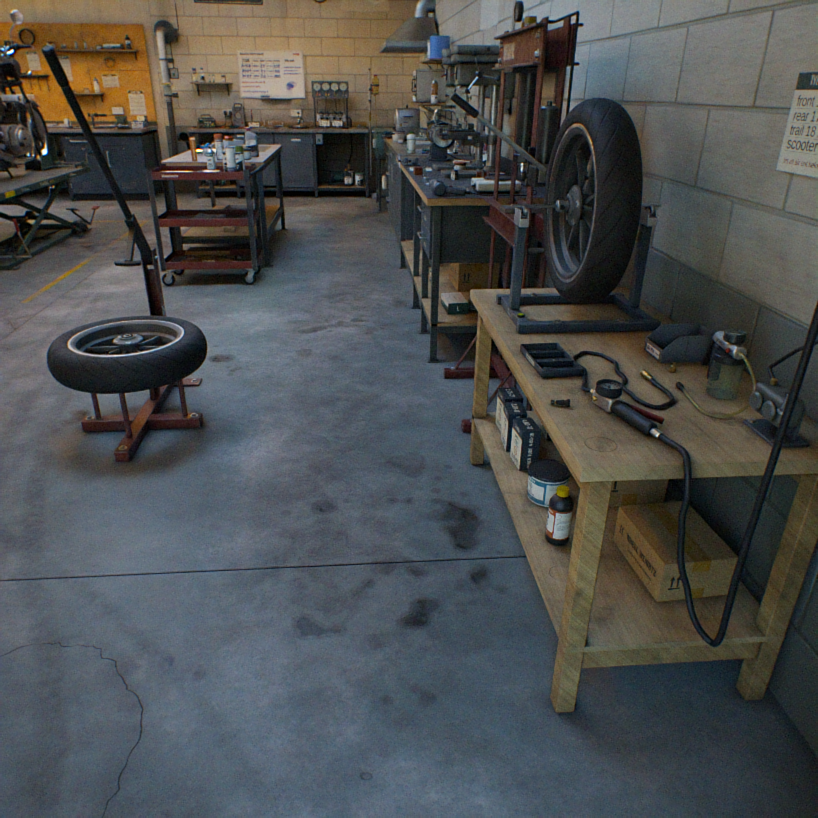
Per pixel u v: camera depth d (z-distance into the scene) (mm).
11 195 5491
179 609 1961
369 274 5526
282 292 5019
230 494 2518
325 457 2776
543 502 2064
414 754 1539
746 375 1739
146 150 8886
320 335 4150
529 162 2485
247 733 1586
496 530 2324
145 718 1621
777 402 1366
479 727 1605
